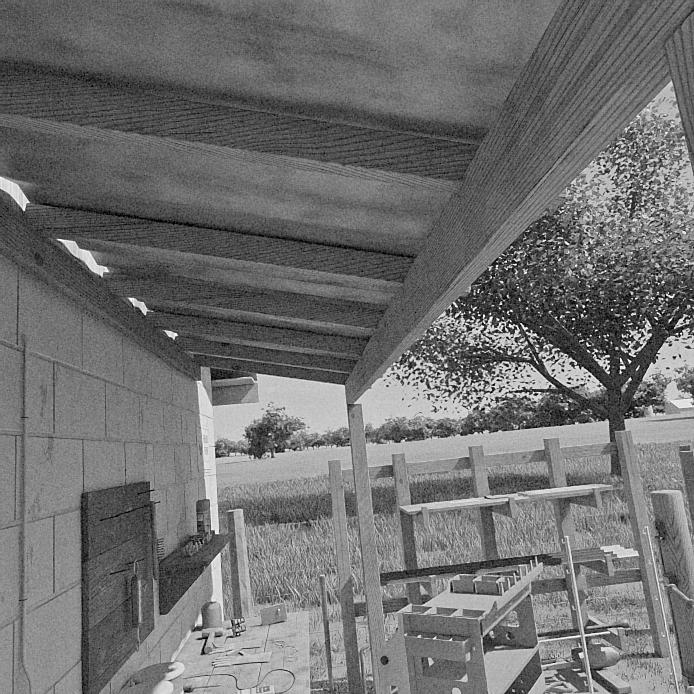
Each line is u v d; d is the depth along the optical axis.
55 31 0.800
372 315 1.982
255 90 0.858
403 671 2.238
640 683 3.697
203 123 0.892
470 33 0.700
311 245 1.440
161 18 0.749
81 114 0.880
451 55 0.742
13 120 0.886
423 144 0.912
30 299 1.424
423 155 0.908
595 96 0.509
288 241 1.438
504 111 0.715
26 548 1.280
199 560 2.329
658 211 14.532
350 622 3.979
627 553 3.888
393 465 4.249
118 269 1.974
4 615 1.190
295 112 0.926
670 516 2.810
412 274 1.333
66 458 1.563
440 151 0.911
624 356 14.684
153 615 2.189
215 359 3.552
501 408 17.825
